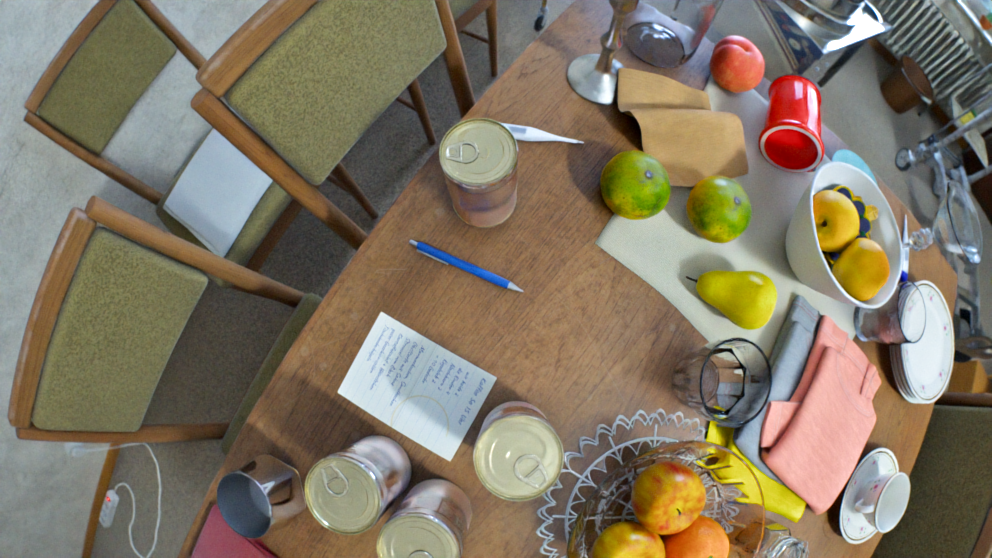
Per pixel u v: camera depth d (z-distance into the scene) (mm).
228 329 1218
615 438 403
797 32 884
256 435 412
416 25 489
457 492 379
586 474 396
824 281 345
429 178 466
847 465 344
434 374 421
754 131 471
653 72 492
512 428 307
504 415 312
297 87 398
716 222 392
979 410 305
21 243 508
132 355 420
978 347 765
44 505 714
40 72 374
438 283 441
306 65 389
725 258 437
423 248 440
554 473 299
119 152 707
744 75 426
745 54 414
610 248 442
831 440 350
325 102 450
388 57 489
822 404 360
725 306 390
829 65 1109
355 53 438
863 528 339
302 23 352
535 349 424
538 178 462
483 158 353
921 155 1081
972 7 664
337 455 307
